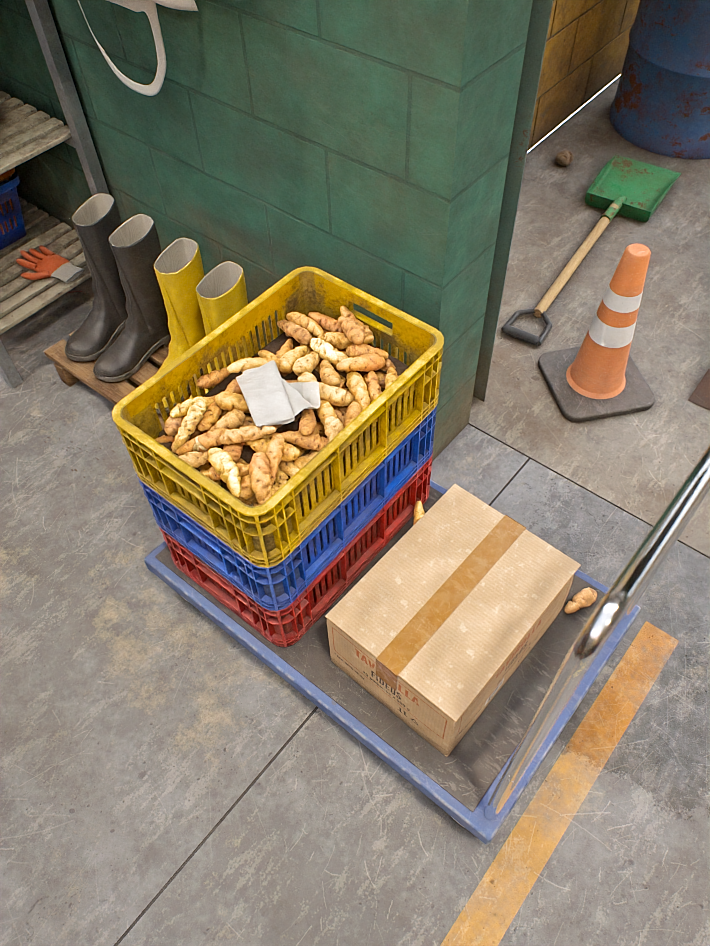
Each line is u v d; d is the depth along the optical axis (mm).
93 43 1778
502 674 1385
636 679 1664
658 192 2712
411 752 1415
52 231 2432
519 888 1428
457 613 1366
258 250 1883
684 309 2376
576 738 1591
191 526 1403
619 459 2028
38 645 1745
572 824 1492
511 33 1264
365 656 1350
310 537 1339
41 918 1418
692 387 2178
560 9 2578
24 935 1403
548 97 2839
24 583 1844
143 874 1457
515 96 1382
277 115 1534
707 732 1593
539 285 2463
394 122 1354
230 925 1403
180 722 1630
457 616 1362
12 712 1653
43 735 1621
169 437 1366
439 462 2038
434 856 1463
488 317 1932
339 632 1369
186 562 1580
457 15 1149
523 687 1485
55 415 2172
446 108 1265
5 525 1948
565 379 2178
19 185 2542
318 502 1313
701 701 1633
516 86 1367
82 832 1504
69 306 2456
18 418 2168
